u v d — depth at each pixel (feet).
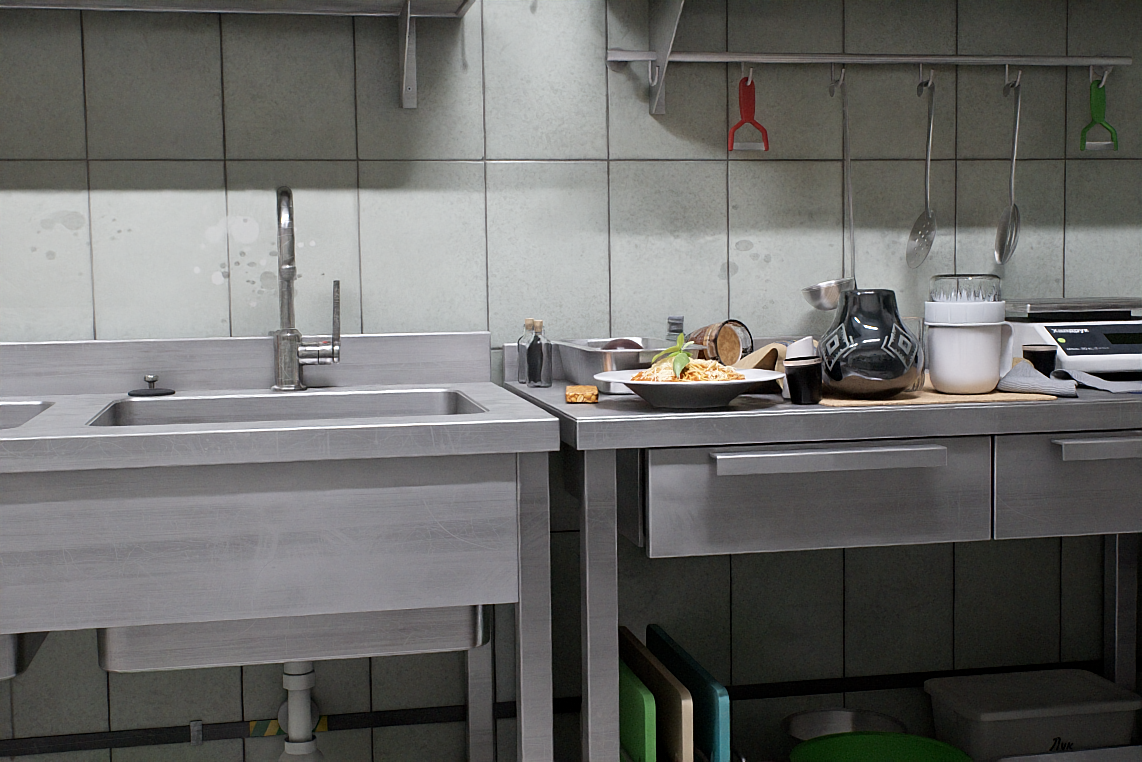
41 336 7.514
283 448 5.810
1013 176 8.228
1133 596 8.600
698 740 6.871
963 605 8.623
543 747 6.147
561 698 8.175
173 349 7.556
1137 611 8.847
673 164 8.093
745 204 8.190
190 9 7.494
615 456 6.119
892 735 7.546
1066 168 8.551
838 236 8.310
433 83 7.807
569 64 7.941
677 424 6.118
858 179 8.308
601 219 8.037
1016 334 7.706
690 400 6.304
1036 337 7.506
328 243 7.760
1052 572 8.720
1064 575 8.736
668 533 6.179
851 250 8.083
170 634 6.085
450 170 7.857
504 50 7.867
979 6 8.374
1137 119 8.615
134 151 7.537
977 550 8.616
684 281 8.153
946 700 8.103
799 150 8.228
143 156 7.547
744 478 6.227
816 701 8.487
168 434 5.720
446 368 7.837
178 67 7.549
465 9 7.538
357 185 7.768
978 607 8.643
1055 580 8.727
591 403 6.623
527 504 6.058
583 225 8.019
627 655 7.496
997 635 8.680
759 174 8.193
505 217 7.933
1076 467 6.524
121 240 7.556
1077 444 6.394
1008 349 6.863
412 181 7.822
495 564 6.060
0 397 7.371
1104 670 8.726
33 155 7.444
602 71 7.979
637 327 8.120
